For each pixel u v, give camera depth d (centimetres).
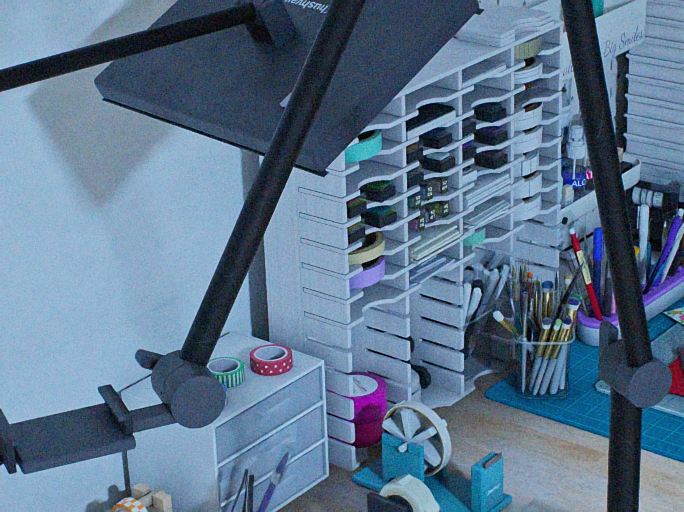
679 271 230.2
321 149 130.6
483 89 201.7
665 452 193.3
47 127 166.4
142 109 145.8
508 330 201.1
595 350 216.8
